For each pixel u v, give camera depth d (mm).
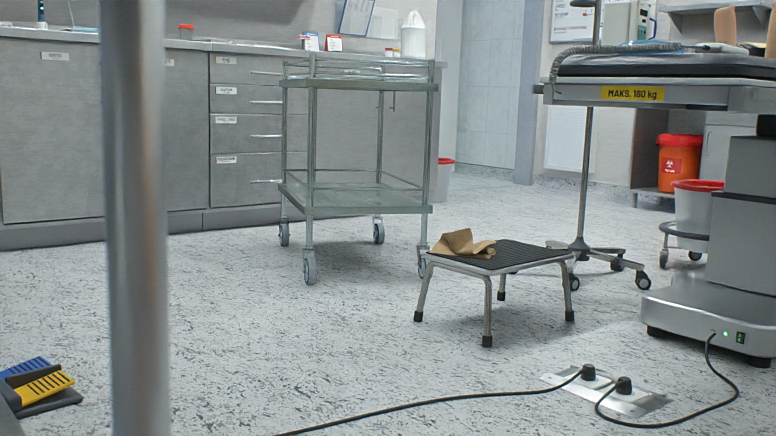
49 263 2731
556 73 1687
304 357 1852
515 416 1548
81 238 3107
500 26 6024
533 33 5619
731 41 1952
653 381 1770
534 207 4620
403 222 3899
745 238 2174
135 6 271
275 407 1551
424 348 1950
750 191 2171
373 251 3145
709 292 2158
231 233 3433
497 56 6076
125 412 298
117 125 278
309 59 2460
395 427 1477
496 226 3875
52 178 2915
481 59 6221
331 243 3283
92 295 2333
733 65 1413
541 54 5655
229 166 3420
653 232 3859
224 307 2256
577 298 2501
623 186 5231
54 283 2457
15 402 1437
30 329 1986
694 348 2022
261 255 2993
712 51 1511
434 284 2624
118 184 282
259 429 1447
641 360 1913
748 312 1959
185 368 1750
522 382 1737
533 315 2285
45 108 2858
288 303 2323
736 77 1430
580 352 1960
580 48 1676
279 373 1740
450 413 1552
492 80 6142
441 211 4324
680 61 1486
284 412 1528
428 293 2500
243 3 3964
